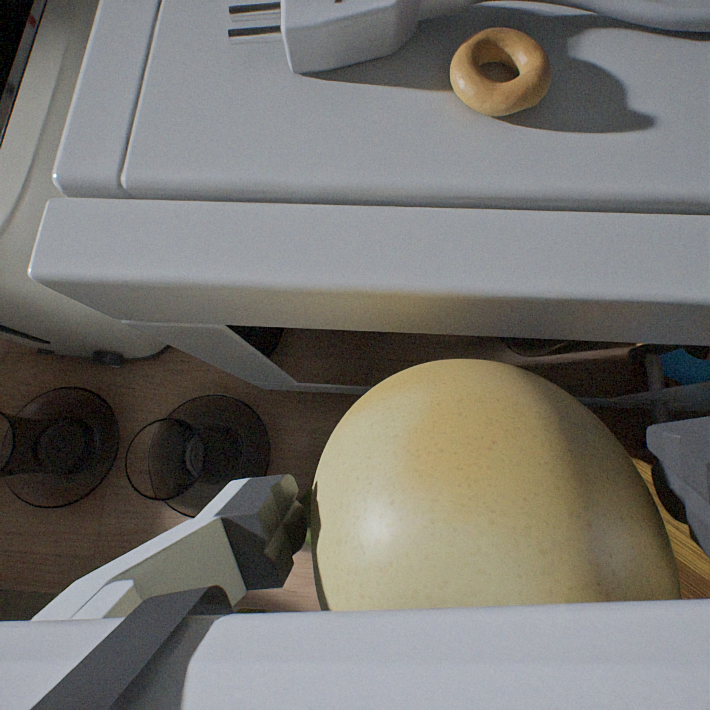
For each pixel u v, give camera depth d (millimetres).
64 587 339
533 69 108
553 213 111
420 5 116
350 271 109
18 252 216
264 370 250
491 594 54
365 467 72
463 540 56
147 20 131
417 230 111
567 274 106
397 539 60
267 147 117
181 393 375
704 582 204
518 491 59
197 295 118
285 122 119
